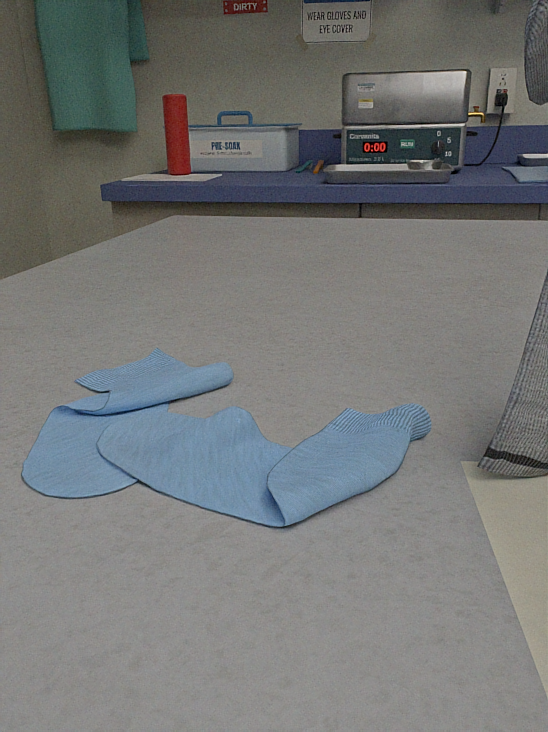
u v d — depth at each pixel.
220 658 0.265
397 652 0.267
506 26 1.879
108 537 0.342
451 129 1.642
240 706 0.244
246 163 1.865
